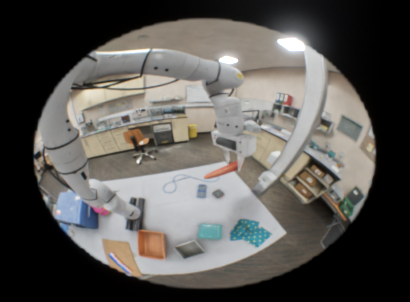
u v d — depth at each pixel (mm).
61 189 680
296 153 291
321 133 977
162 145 2644
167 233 326
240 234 311
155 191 559
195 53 972
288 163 333
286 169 355
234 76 145
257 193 543
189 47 713
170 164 1968
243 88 2309
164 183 624
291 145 305
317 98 141
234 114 216
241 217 421
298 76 805
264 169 1887
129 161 1970
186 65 102
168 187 598
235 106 204
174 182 631
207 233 328
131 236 258
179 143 2759
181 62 93
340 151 674
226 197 547
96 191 173
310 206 940
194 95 2402
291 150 309
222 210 468
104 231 216
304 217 798
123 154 2202
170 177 676
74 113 1136
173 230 347
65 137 57
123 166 1805
